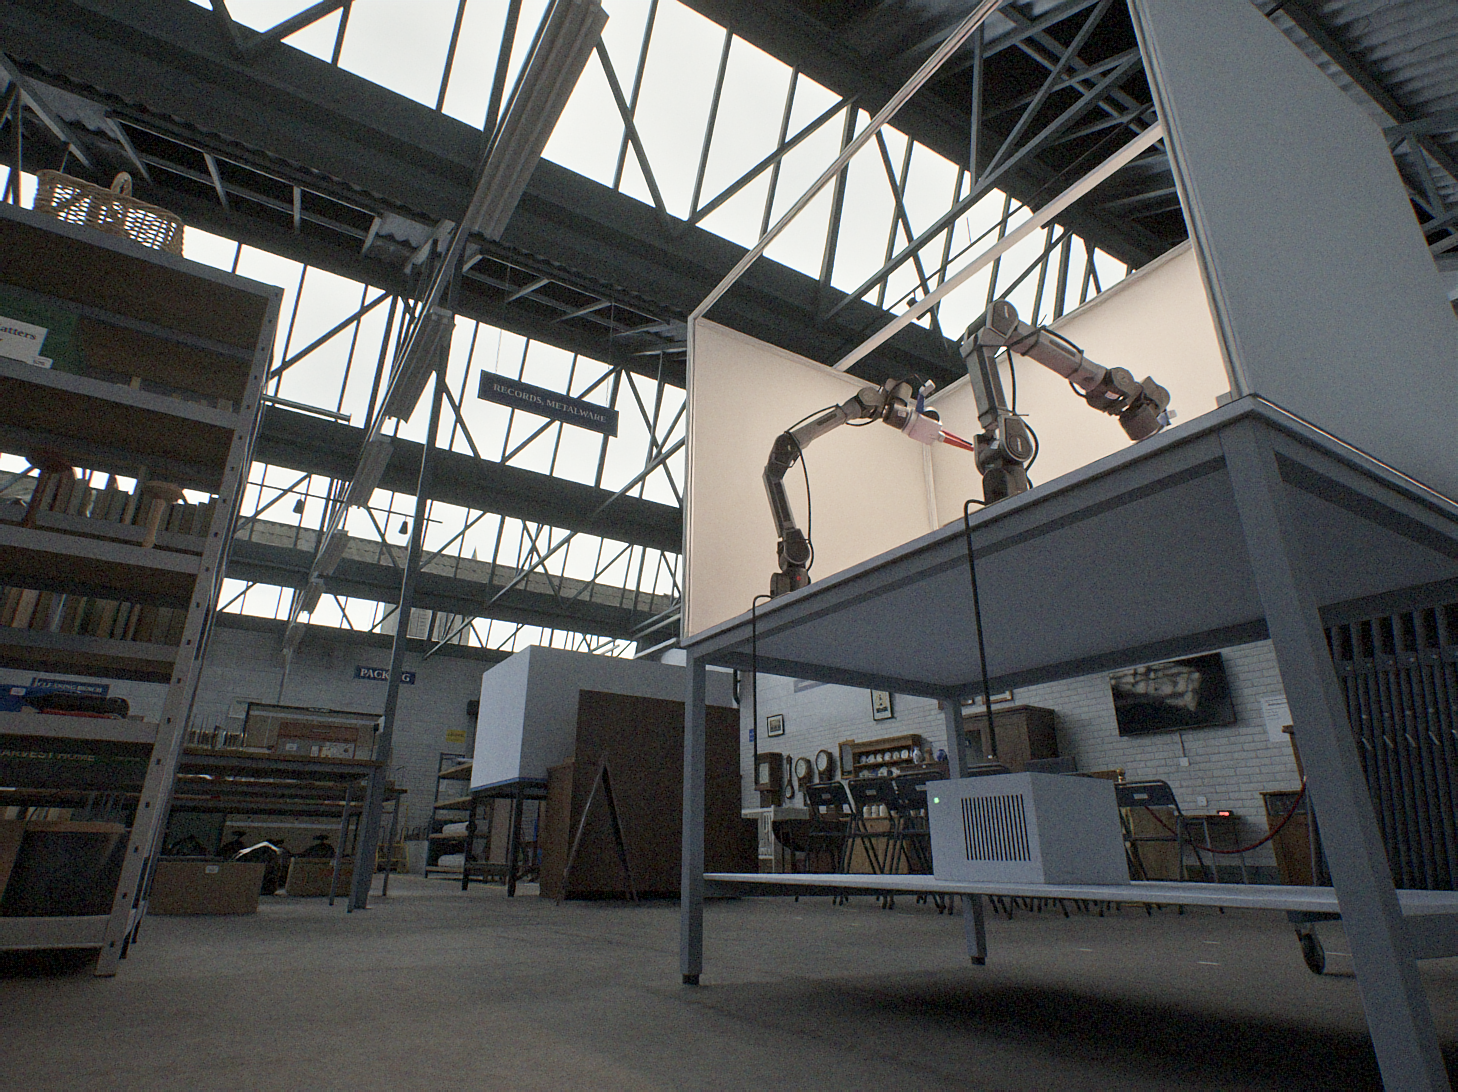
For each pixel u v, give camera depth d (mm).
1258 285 1102
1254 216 1183
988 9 1573
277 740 4143
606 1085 992
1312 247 1282
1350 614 1654
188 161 6420
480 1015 1418
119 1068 1036
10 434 2343
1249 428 988
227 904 3789
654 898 5842
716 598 2231
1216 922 4253
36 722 1863
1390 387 1265
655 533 10310
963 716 10234
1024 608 1753
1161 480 1077
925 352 6848
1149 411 1544
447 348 5475
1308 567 1487
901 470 2806
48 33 4039
